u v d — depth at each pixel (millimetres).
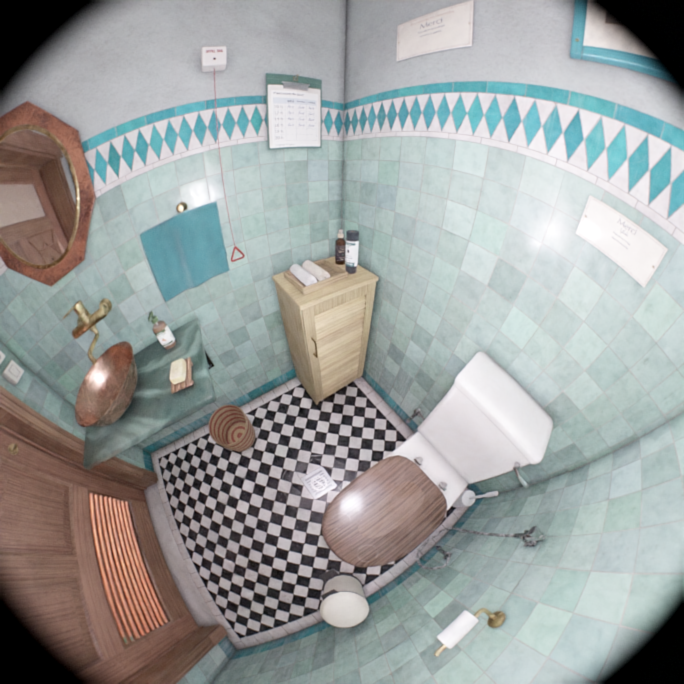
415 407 1064
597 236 147
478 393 471
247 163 472
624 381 155
